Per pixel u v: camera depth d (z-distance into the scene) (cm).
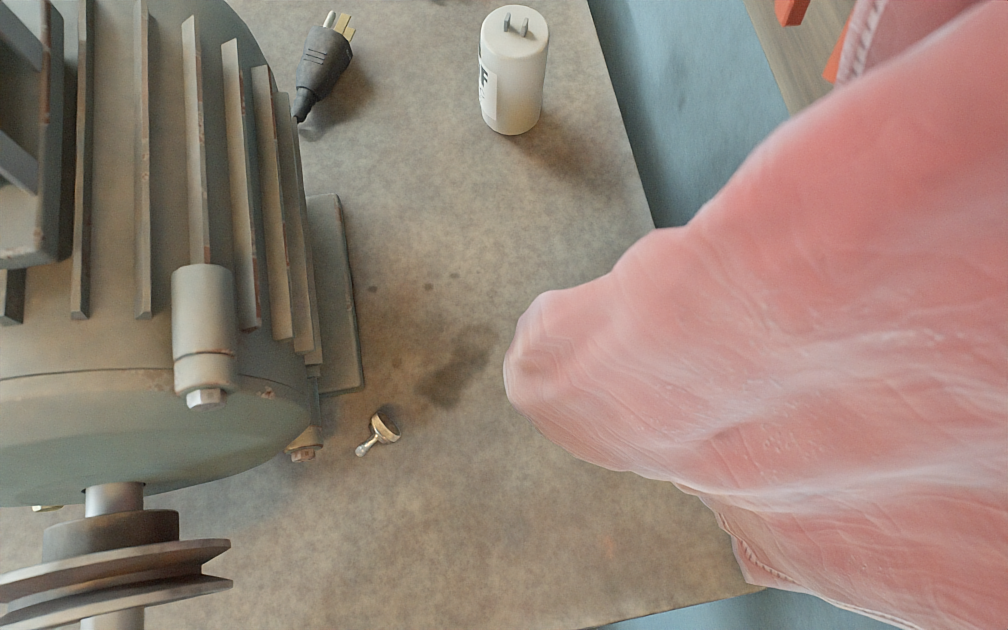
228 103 26.7
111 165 22.5
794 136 10.7
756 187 11.6
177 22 26.3
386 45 44.0
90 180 21.9
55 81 21.6
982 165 8.3
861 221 10.0
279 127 30.3
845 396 15.8
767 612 41.0
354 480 34.2
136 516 23.6
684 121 40.5
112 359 20.2
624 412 22.5
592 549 33.3
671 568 33.0
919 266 10.7
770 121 30.9
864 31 15.6
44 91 21.0
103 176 22.3
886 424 15.4
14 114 20.6
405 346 36.8
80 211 20.8
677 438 21.5
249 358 23.4
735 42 32.9
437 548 33.1
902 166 9.0
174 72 25.3
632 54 47.4
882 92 9.0
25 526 33.2
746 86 32.5
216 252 23.8
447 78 43.2
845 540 22.8
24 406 19.3
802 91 24.3
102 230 21.6
